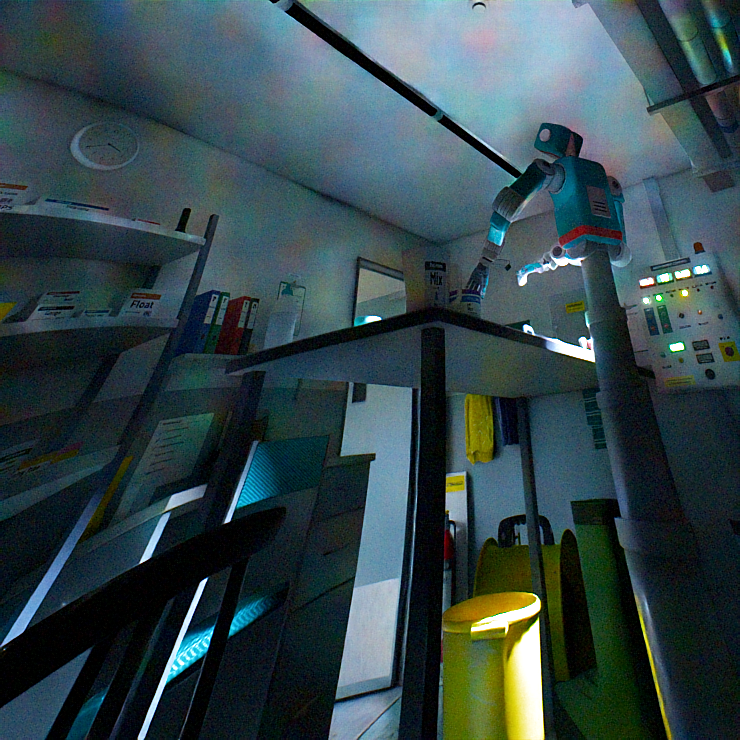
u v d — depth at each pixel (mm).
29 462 2251
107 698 805
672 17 2370
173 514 2469
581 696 1733
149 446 2659
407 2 2500
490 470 3891
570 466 3627
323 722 2551
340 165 3752
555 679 2042
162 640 1168
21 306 2475
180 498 2192
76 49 2615
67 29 2506
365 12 2535
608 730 1694
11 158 2598
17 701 2148
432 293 1238
